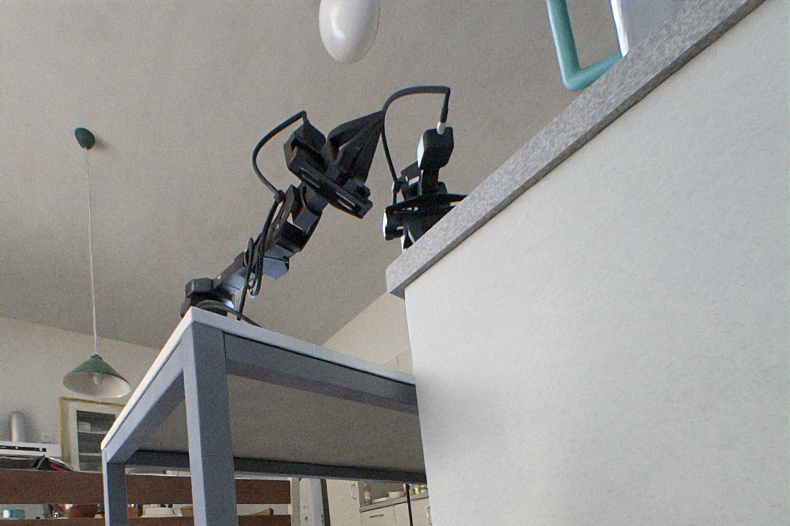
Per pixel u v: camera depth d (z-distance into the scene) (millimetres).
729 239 308
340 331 4591
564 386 406
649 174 346
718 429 317
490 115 2435
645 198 349
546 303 417
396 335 3906
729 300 309
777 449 292
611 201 369
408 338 3786
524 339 437
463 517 505
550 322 415
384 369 556
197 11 1858
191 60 2035
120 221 2920
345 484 3693
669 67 327
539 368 425
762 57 292
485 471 479
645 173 348
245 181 2707
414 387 595
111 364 4327
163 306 3898
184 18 1877
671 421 340
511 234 444
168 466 803
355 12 1573
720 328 314
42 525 1261
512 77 2245
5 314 3794
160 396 481
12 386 3799
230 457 397
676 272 334
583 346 391
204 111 2268
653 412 349
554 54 2156
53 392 3986
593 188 380
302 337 4677
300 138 549
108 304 3794
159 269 3418
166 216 2915
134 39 1934
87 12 1826
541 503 428
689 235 327
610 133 368
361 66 2128
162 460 797
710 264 317
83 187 2640
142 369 4508
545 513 425
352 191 602
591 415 387
